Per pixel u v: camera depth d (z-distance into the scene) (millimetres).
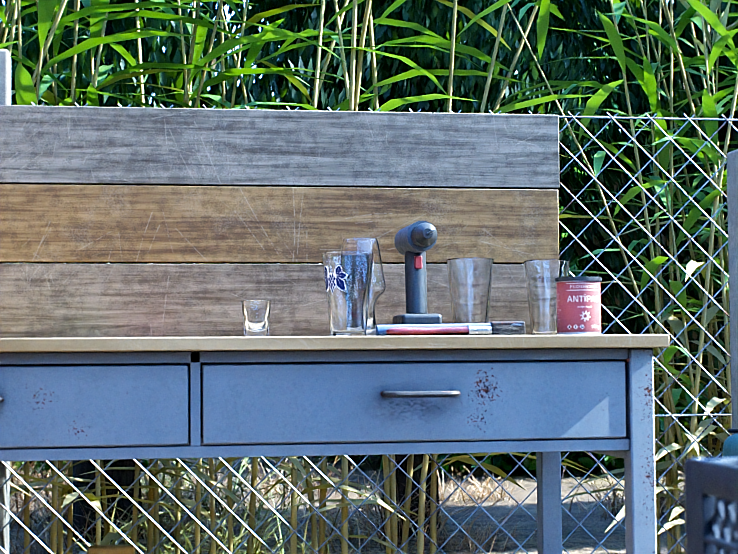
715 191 4424
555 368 2388
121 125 2875
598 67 6576
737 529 1204
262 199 2910
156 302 2868
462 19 6308
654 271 4465
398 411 2346
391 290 2939
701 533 1280
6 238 2831
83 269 2850
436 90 6709
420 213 2956
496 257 2975
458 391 2325
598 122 6731
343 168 2937
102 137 2869
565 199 7055
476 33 6295
